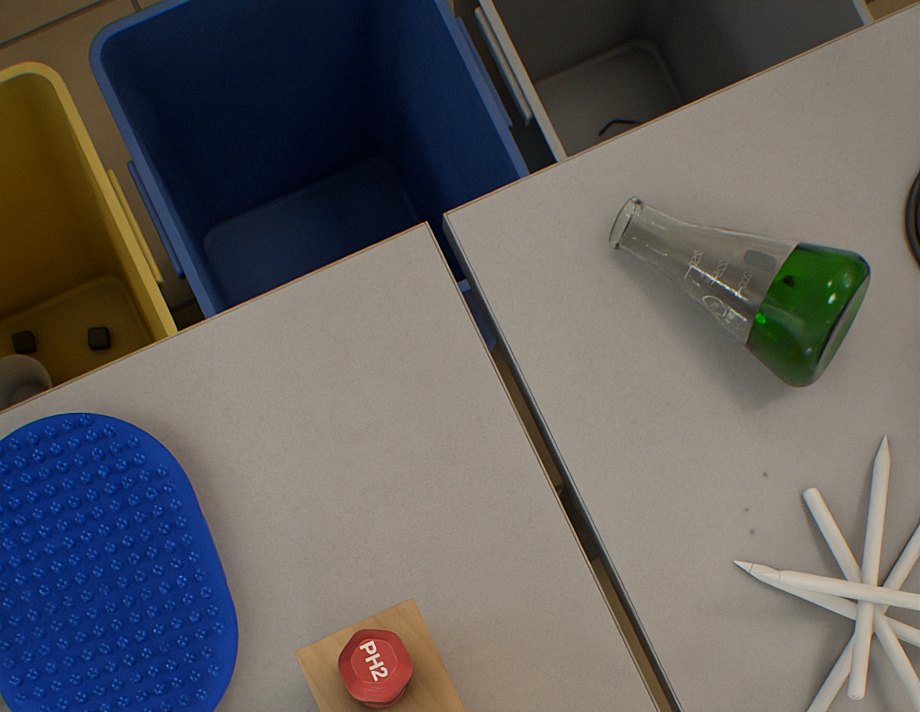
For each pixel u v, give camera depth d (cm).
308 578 99.0
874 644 99.0
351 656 73.9
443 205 164.4
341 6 147.1
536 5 162.6
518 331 100.7
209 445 99.8
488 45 137.2
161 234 134.4
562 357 100.5
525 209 101.5
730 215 101.5
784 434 100.2
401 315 100.7
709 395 100.4
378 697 74.6
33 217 158.0
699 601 99.1
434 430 100.0
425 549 99.3
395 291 100.8
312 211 177.2
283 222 177.1
